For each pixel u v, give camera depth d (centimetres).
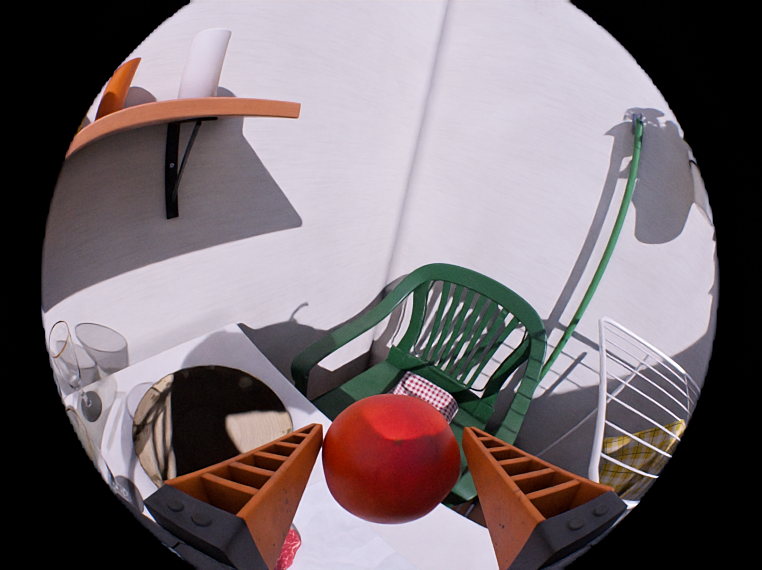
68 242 22.6
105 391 30.5
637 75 30.4
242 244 56.1
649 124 38.1
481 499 6.7
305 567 20.3
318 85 50.5
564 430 79.8
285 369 87.0
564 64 49.0
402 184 92.4
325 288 85.7
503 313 77.2
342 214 76.9
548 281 74.5
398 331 117.4
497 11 51.8
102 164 24.3
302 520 27.0
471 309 93.7
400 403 9.8
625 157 48.9
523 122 64.9
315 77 48.8
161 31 16.0
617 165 51.5
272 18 32.8
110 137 23.1
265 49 36.8
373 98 64.0
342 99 57.3
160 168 34.7
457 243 90.3
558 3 33.0
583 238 64.5
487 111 70.2
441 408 80.3
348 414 9.8
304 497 30.2
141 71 20.4
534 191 69.9
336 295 91.7
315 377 103.9
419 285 89.2
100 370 34.4
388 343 123.1
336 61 49.8
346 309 100.1
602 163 54.4
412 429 8.6
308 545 23.7
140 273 39.0
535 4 41.0
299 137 54.5
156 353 47.1
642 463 28.5
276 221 60.7
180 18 17.2
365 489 7.5
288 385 47.2
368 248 94.1
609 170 53.6
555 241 70.1
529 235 74.7
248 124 44.0
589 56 41.5
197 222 45.4
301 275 75.1
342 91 56.0
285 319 77.4
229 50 31.8
